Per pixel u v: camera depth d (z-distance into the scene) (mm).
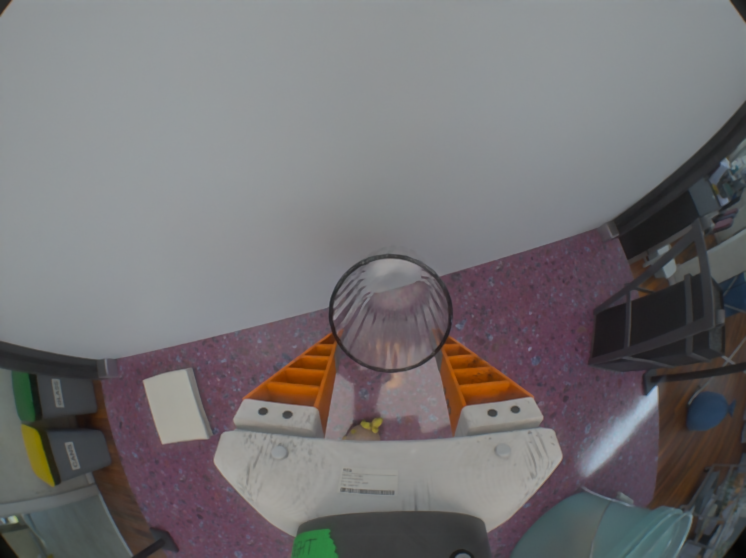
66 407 725
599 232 493
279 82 79
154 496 306
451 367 132
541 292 453
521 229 334
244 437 83
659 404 1066
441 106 110
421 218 224
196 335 379
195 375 396
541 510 323
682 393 1063
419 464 74
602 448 355
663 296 259
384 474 70
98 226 98
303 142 112
